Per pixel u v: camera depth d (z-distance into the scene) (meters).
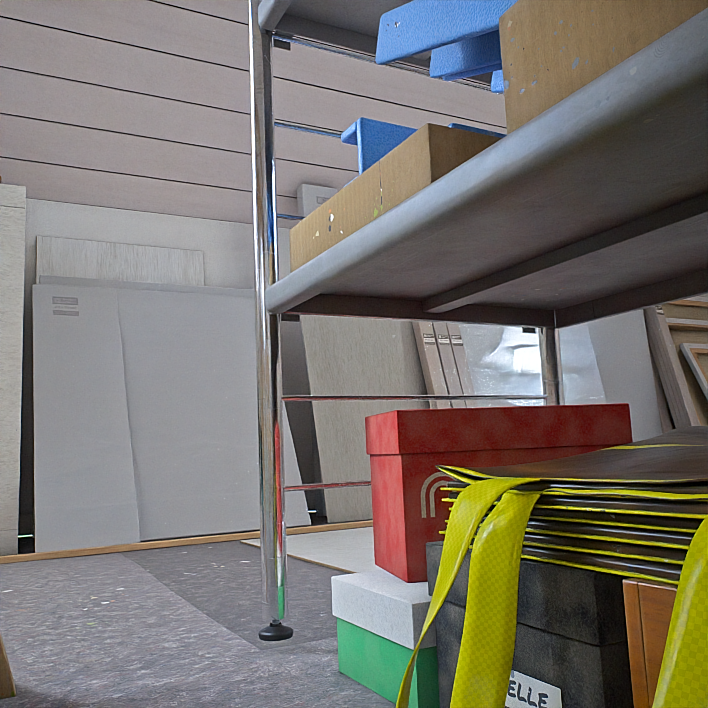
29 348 1.860
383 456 0.613
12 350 1.475
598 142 0.322
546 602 0.380
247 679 0.575
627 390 2.649
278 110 2.017
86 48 1.746
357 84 2.057
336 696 0.526
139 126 1.904
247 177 2.105
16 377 1.471
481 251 0.580
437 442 0.570
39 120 1.806
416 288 0.705
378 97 2.105
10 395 1.461
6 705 0.537
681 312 3.076
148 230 2.051
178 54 1.831
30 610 0.881
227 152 2.036
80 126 1.856
